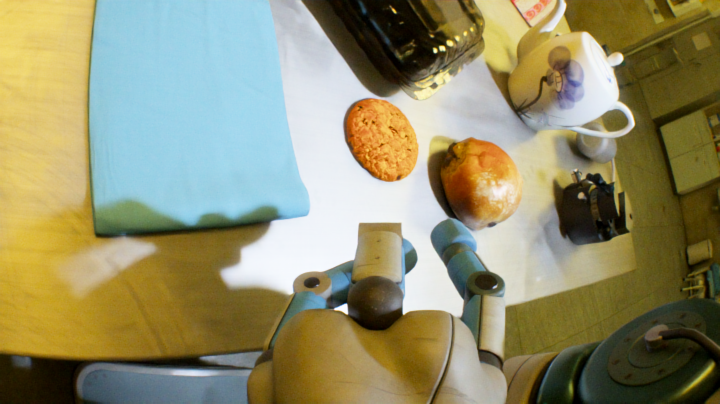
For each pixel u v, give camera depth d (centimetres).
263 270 33.3
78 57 28.0
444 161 49.2
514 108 65.5
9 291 20.7
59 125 26.1
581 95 56.9
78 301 24.1
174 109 31.7
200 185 31.3
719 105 461.7
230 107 34.8
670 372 17.5
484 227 50.2
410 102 50.0
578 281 63.8
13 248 21.8
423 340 15.5
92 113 27.5
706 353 16.5
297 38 42.2
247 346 30.6
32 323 21.3
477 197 45.7
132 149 28.8
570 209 64.7
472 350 16.1
